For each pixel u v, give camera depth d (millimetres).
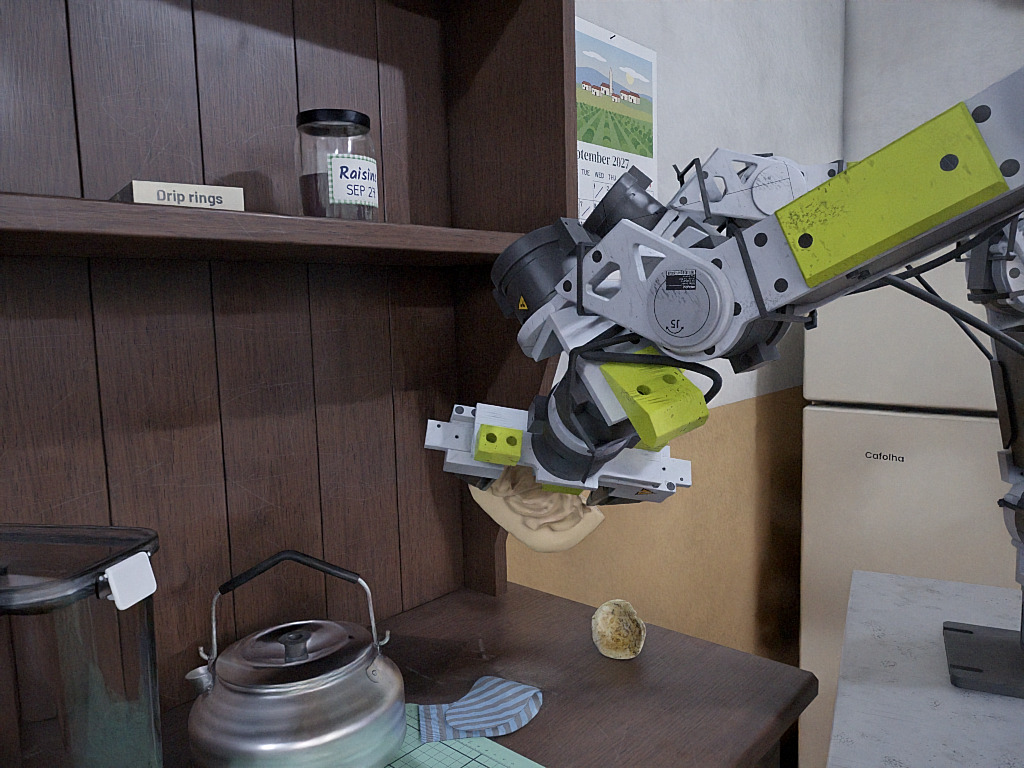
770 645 1936
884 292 1525
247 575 636
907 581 913
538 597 986
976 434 1442
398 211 909
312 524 840
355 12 848
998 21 1876
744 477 1765
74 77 639
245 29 751
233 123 747
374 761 604
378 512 910
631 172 641
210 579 753
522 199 895
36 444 631
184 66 708
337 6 830
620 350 434
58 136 632
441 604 972
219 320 747
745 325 368
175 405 718
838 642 1658
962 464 1463
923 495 1514
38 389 630
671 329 379
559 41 837
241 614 781
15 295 615
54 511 644
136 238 509
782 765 2032
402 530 940
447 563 1002
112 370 674
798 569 2057
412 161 922
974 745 578
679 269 373
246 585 783
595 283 431
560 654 824
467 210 956
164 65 694
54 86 628
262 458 790
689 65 1477
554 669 790
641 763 625
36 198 459
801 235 336
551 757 637
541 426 497
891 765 556
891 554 1566
